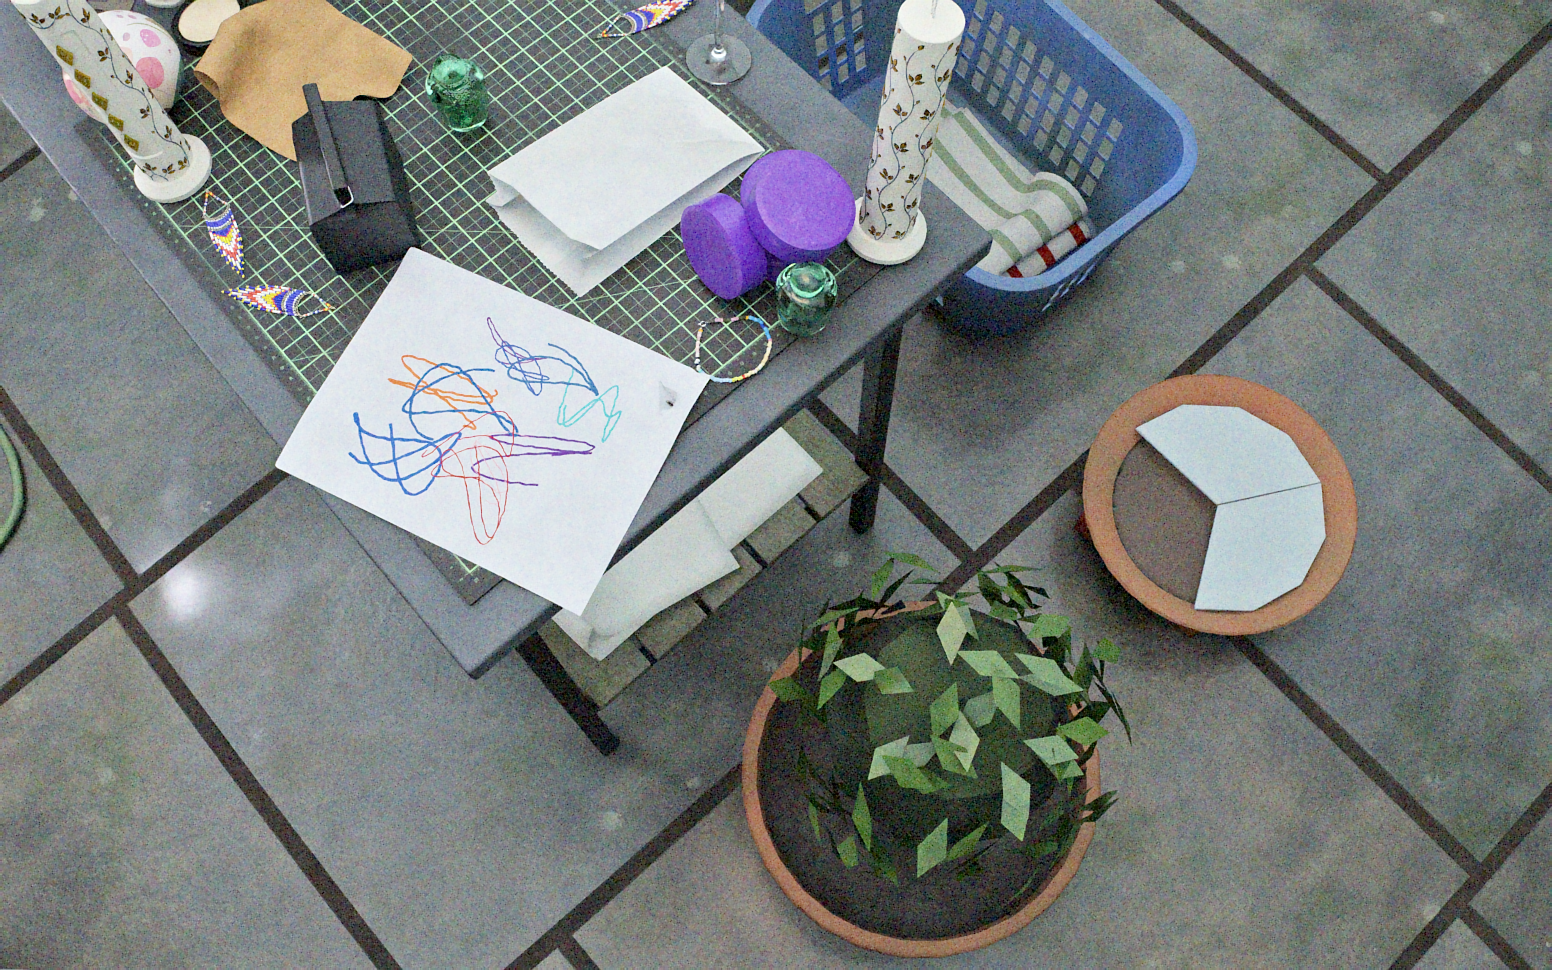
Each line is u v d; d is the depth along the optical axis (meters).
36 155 2.087
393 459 1.062
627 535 1.040
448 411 1.075
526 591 1.027
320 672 1.787
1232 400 1.781
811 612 1.802
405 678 1.782
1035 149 2.004
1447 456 1.858
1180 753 1.726
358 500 1.052
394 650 1.795
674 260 1.118
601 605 1.547
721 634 1.794
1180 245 1.981
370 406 1.078
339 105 1.070
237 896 1.688
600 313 1.103
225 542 1.853
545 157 1.115
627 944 1.661
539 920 1.673
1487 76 2.080
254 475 1.886
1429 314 1.935
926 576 1.815
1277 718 1.739
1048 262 1.947
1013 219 1.920
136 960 1.662
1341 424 1.878
